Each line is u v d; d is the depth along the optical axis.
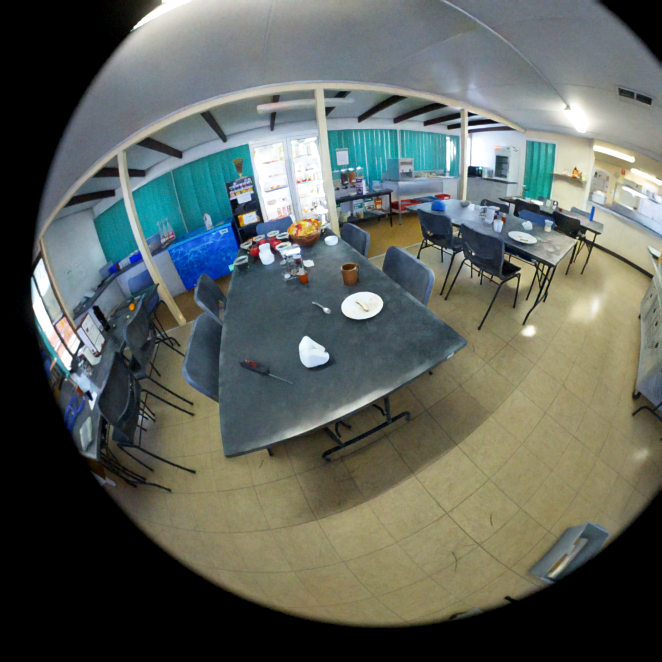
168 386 1.076
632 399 0.636
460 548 0.346
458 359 1.435
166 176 1.931
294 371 0.625
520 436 0.846
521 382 1.169
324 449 0.922
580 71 0.544
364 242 1.466
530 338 1.489
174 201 2.211
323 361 0.634
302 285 1.080
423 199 4.494
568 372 1.115
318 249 1.482
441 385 1.268
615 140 1.539
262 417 0.469
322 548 0.378
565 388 1.015
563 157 2.995
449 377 1.314
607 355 1.090
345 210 3.822
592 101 0.887
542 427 0.844
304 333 0.779
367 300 0.934
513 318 1.722
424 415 1.097
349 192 3.436
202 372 0.576
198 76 0.608
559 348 1.327
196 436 0.799
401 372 0.616
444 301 2.032
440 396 1.198
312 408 0.513
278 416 0.480
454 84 1.717
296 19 0.471
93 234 1.090
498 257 1.406
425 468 0.808
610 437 0.529
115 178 1.050
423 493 0.681
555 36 0.333
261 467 0.759
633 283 1.824
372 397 0.546
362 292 0.966
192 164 2.153
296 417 0.484
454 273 2.465
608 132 1.417
